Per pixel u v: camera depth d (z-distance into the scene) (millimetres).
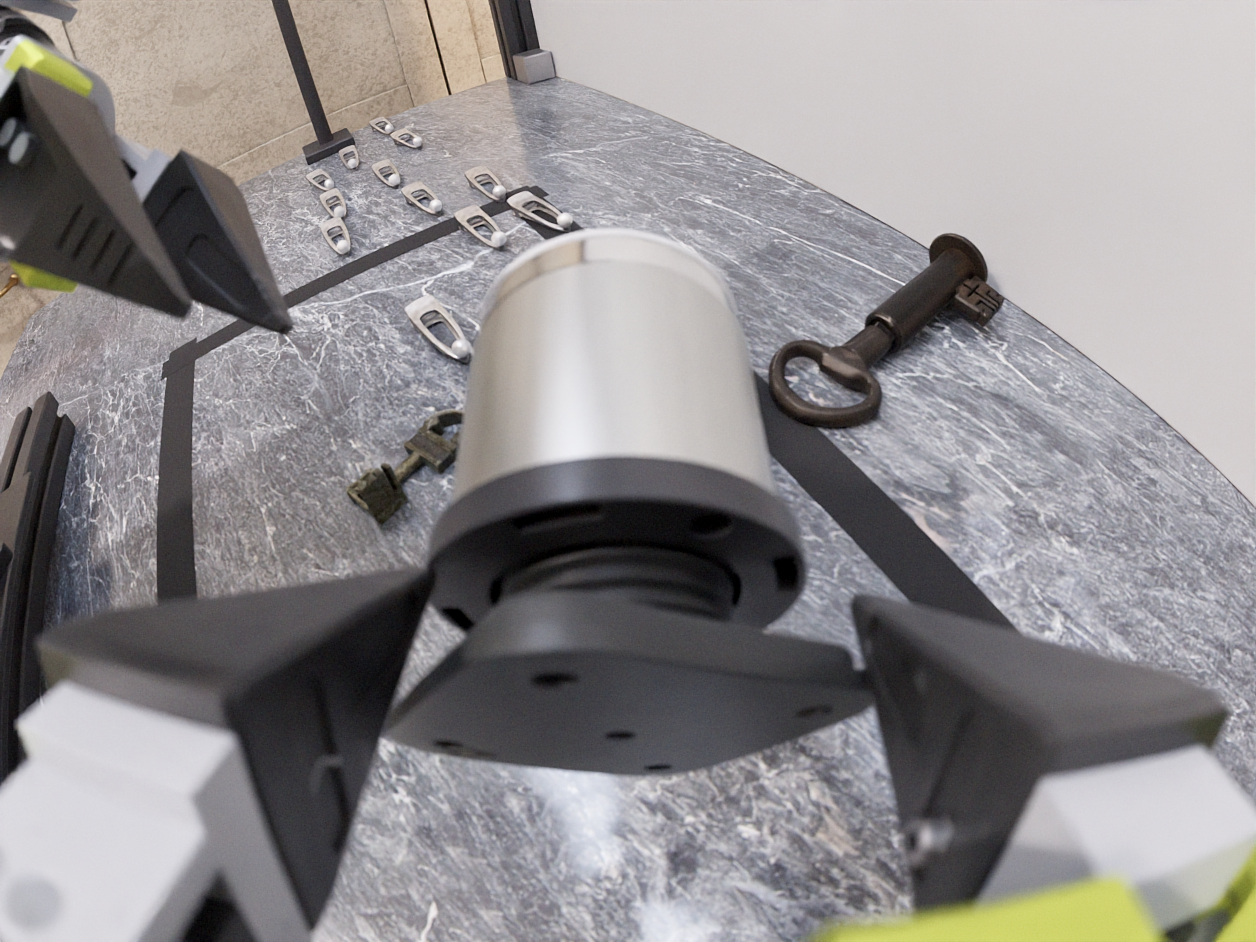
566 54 668
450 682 81
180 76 713
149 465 343
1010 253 309
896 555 238
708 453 104
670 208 433
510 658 74
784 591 118
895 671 84
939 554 234
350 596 82
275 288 141
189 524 303
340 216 510
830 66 354
